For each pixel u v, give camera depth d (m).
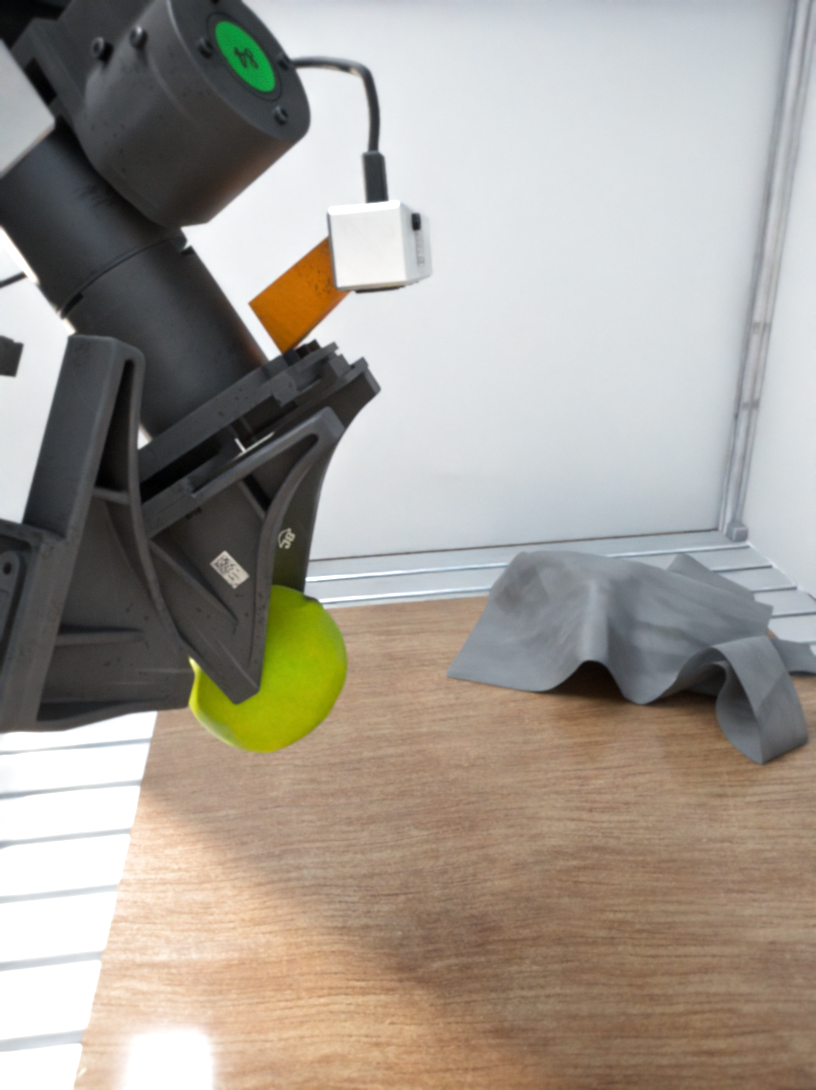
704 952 0.513
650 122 0.865
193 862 0.587
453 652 0.821
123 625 0.252
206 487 0.288
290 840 0.604
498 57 0.824
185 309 0.308
